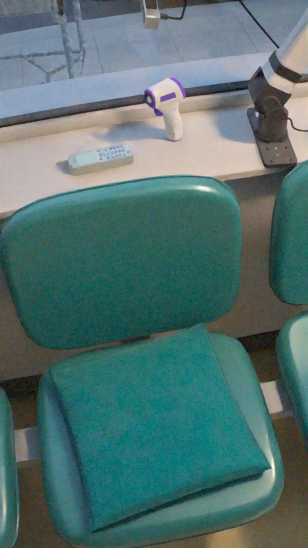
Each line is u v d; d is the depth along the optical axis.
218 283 1.241
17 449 1.255
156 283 1.220
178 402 1.154
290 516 1.481
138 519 1.087
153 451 1.100
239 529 1.469
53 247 1.106
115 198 1.071
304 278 1.282
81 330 1.275
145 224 1.115
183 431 1.121
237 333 1.719
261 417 1.199
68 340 1.285
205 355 1.233
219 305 1.287
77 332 1.276
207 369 1.210
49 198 1.076
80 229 1.095
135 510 1.064
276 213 1.167
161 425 1.129
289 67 1.082
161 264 1.187
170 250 1.165
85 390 1.195
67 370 1.243
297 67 1.083
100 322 1.270
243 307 1.620
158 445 1.107
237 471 1.089
